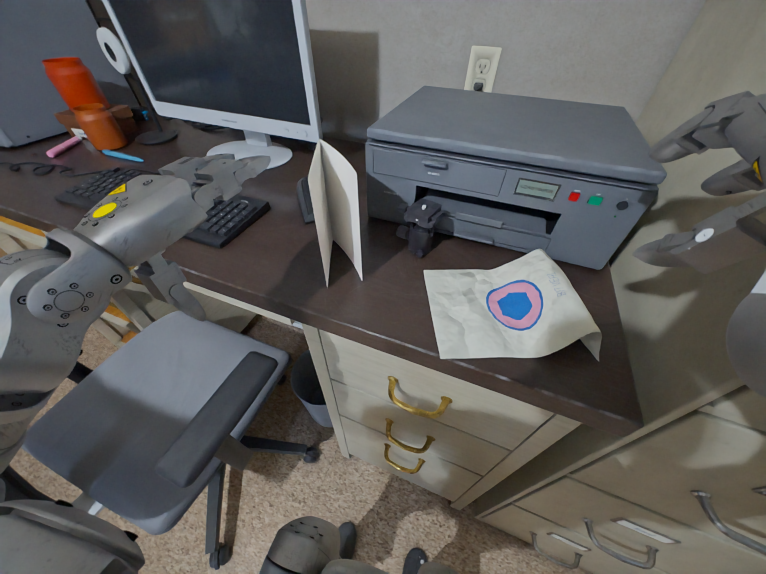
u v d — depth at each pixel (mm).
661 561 626
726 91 394
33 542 117
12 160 766
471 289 451
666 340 369
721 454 339
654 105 586
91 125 766
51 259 200
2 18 734
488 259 512
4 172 718
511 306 432
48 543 117
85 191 620
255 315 1606
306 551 420
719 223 191
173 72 689
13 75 774
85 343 1468
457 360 372
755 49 365
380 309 429
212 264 493
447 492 915
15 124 800
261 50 581
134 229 226
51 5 801
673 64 558
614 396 342
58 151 787
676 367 341
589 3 584
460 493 868
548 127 491
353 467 1105
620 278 521
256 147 807
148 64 700
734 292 297
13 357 187
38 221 588
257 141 811
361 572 364
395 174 510
